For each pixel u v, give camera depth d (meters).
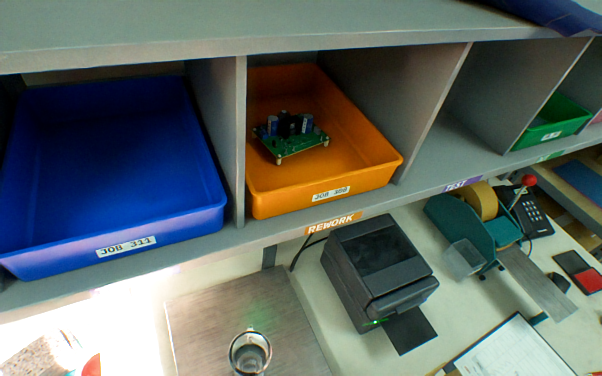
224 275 0.866
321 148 0.463
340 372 0.738
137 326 0.747
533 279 0.863
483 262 0.929
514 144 0.516
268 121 0.427
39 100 0.403
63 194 0.348
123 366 0.687
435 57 0.332
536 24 0.311
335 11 0.251
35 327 0.713
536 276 0.871
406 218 1.096
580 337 0.874
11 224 0.287
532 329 0.868
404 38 0.248
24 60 0.156
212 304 0.762
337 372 0.738
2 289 0.273
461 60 0.309
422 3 0.302
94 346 0.704
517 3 0.304
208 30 0.195
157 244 0.316
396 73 0.389
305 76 0.550
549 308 0.807
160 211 0.351
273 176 0.411
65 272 0.293
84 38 0.169
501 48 0.480
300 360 0.703
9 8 0.183
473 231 0.939
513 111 0.485
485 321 0.872
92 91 0.423
